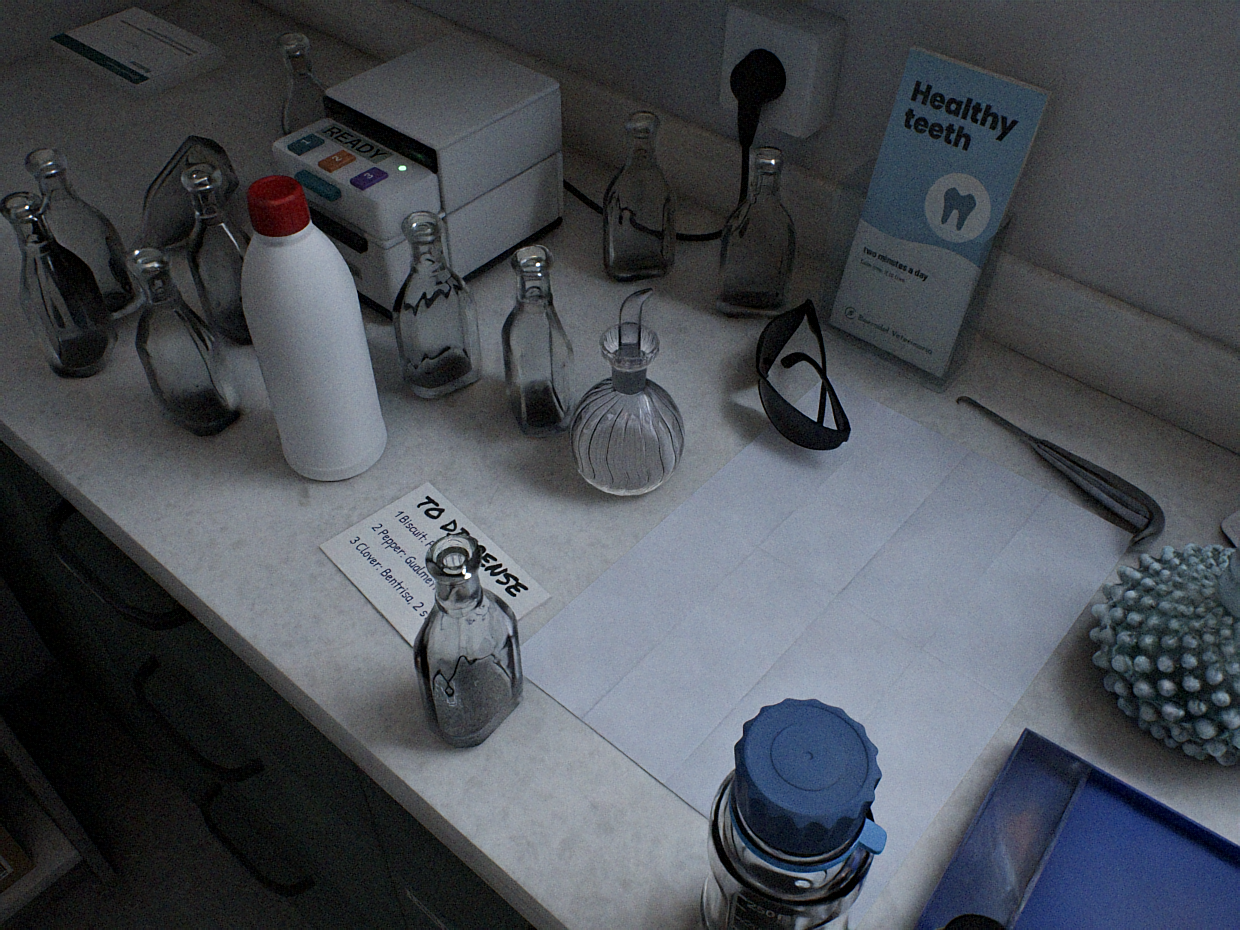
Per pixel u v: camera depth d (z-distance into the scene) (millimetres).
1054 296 796
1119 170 731
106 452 764
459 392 810
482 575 688
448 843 599
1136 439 779
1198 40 657
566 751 605
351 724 616
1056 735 614
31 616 1488
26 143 1054
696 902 548
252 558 699
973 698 629
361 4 1148
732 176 938
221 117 1091
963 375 826
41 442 771
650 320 870
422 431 781
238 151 1046
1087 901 540
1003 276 815
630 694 630
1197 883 547
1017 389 816
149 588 861
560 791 589
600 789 590
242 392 808
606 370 828
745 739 416
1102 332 786
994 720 620
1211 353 741
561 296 891
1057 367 827
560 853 565
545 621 666
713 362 835
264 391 809
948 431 784
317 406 693
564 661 645
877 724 617
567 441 775
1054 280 793
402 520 720
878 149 846
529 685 635
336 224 830
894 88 808
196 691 970
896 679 638
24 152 1042
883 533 716
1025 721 620
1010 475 753
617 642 655
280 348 660
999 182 736
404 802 614
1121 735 614
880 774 409
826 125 866
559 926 544
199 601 680
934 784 592
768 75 806
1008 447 773
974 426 788
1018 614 671
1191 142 691
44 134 1066
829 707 426
